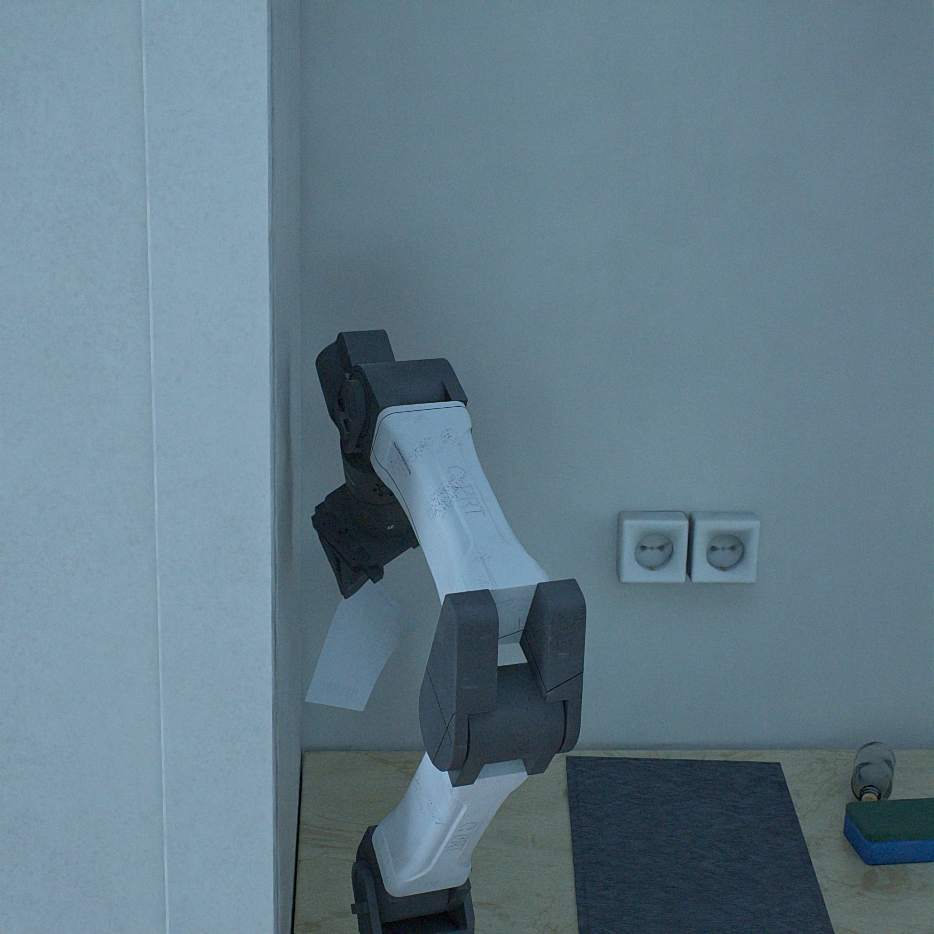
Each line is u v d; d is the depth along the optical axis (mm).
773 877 1656
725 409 1816
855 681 1913
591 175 1739
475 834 1319
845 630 1895
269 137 1121
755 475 1839
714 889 1634
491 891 1629
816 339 1800
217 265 1141
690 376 1804
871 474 1845
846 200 1760
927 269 1785
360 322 1769
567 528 1844
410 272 1757
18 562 1201
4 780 1247
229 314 1151
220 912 1277
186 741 1237
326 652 1558
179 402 1166
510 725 1190
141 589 1211
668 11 1697
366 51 1693
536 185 1739
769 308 1788
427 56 1697
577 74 1710
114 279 1148
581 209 1748
